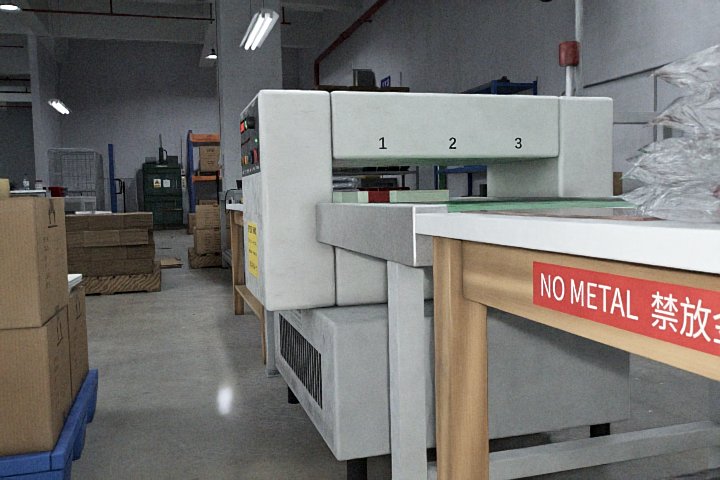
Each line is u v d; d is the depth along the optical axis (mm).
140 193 16461
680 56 4624
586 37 5633
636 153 5096
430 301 1764
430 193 2401
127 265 5183
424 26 9057
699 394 2309
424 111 1747
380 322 1512
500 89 6490
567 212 786
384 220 1150
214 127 16888
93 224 5096
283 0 11348
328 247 1692
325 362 1574
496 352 1599
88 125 16034
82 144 16019
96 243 5095
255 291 1849
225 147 8148
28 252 1506
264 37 6281
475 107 1788
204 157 15881
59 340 1694
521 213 799
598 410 1693
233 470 1760
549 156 1867
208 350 3162
